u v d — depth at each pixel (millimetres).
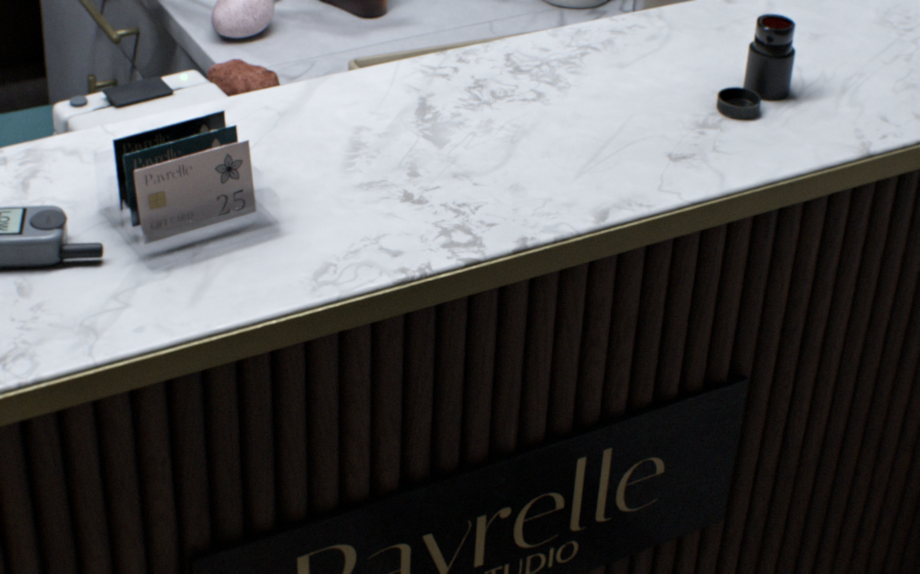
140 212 1131
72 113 1468
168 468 1173
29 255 1119
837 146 1313
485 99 1349
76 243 1130
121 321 1082
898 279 1487
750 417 1476
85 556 1179
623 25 1474
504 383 1296
